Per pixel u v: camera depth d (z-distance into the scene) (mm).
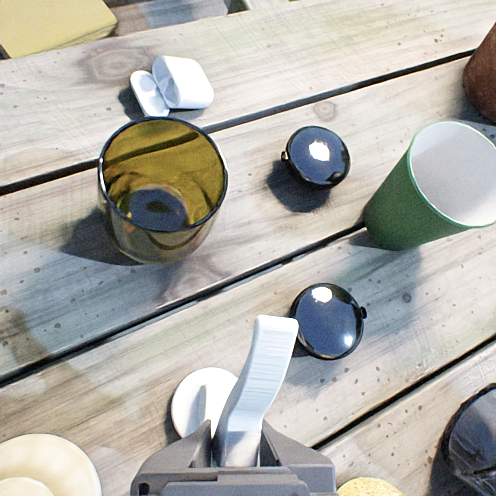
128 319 334
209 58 424
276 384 211
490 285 420
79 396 310
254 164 400
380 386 364
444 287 407
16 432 295
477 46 518
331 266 387
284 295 369
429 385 376
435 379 382
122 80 395
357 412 353
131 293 340
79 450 297
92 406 310
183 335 340
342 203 409
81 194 354
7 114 361
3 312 315
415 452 355
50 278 330
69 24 709
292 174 385
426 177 398
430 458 356
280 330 201
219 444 236
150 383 324
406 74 495
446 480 354
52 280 329
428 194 407
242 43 439
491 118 480
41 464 272
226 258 367
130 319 334
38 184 362
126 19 773
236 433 228
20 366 308
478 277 419
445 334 393
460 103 483
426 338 387
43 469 267
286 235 386
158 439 314
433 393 374
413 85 475
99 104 383
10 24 686
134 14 780
